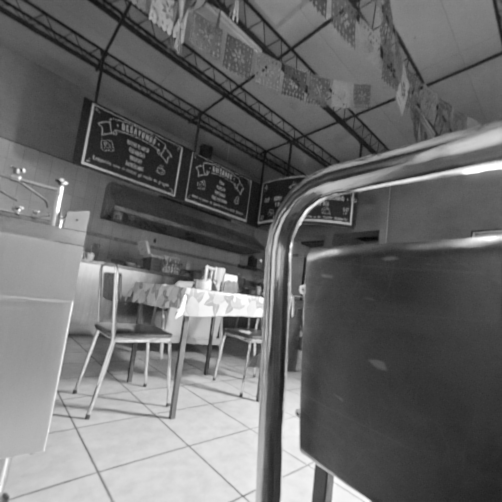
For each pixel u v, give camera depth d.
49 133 5.201
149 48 4.413
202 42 2.669
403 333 0.170
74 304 3.566
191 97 5.405
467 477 0.145
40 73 5.113
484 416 0.141
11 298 0.909
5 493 0.960
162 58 4.570
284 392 0.231
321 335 0.216
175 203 6.491
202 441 1.439
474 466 0.143
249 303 1.956
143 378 2.286
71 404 1.662
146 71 4.891
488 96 4.539
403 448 0.168
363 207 6.917
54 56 4.851
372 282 0.186
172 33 2.486
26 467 1.098
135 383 2.147
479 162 0.140
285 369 0.231
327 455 0.207
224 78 4.823
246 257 7.965
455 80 4.309
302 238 8.354
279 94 5.036
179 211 6.560
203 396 2.067
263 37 3.981
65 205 5.370
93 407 1.658
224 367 2.979
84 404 1.682
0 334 0.894
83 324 3.636
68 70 5.126
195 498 1.039
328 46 3.994
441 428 0.154
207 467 1.231
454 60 3.992
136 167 4.614
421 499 0.160
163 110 5.913
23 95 4.960
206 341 3.302
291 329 0.590
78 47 4.549
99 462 1.173
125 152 4.496
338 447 0.200
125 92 5.501
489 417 0.140
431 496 0.156
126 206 5.341
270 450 0.225
